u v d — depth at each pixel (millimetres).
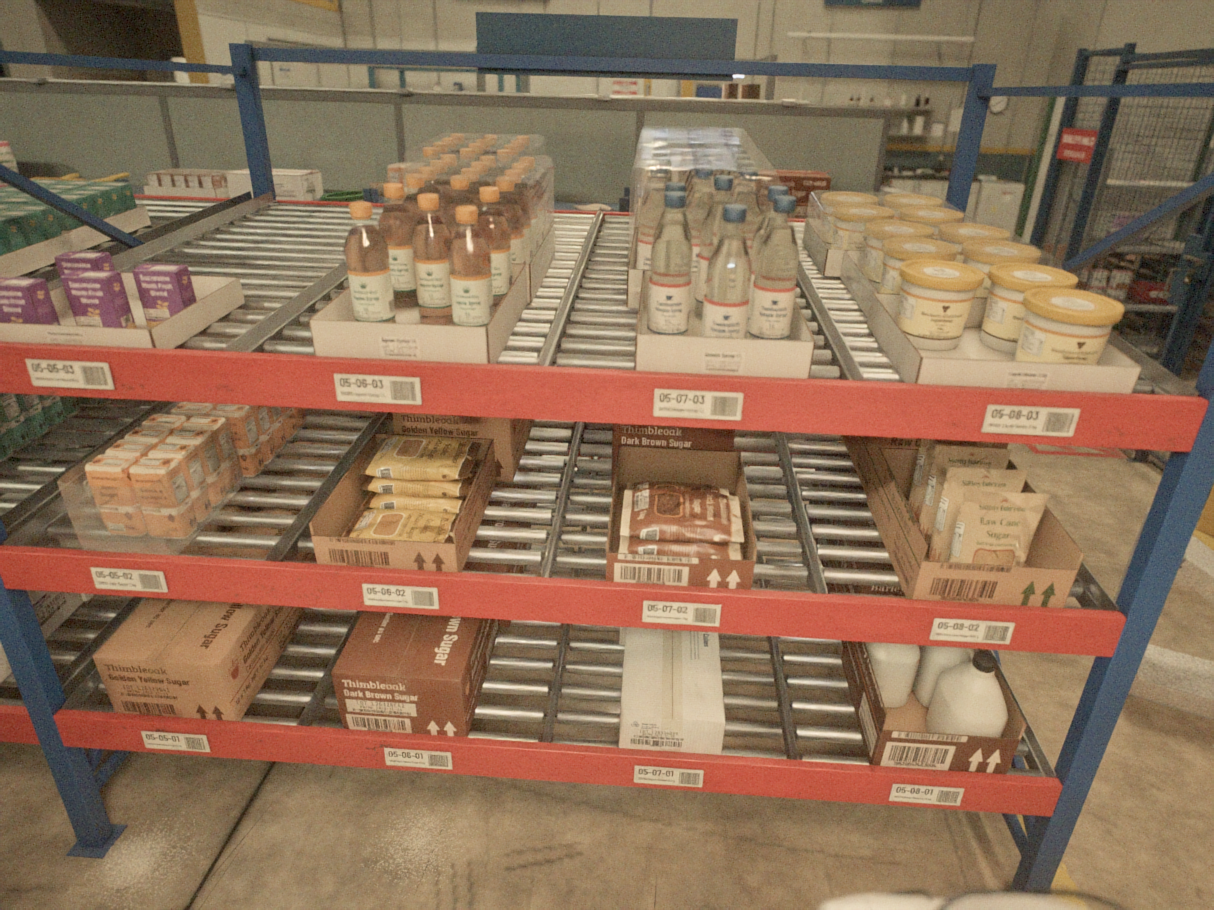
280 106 3899
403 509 1745
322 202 2727
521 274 1685
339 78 10903
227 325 1612
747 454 2124
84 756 1936
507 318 1552
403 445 1815
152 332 1425
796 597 1554
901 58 10658
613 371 1382
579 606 1591
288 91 3862
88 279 1467
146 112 3952
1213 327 5984
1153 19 8371
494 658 2053
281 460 2035
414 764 1806
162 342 1456
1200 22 7626
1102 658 1595
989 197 10659
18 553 1626
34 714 1824
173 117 3954
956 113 10902
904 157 11186
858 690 1899
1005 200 10660
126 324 1530
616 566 1570
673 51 2479
